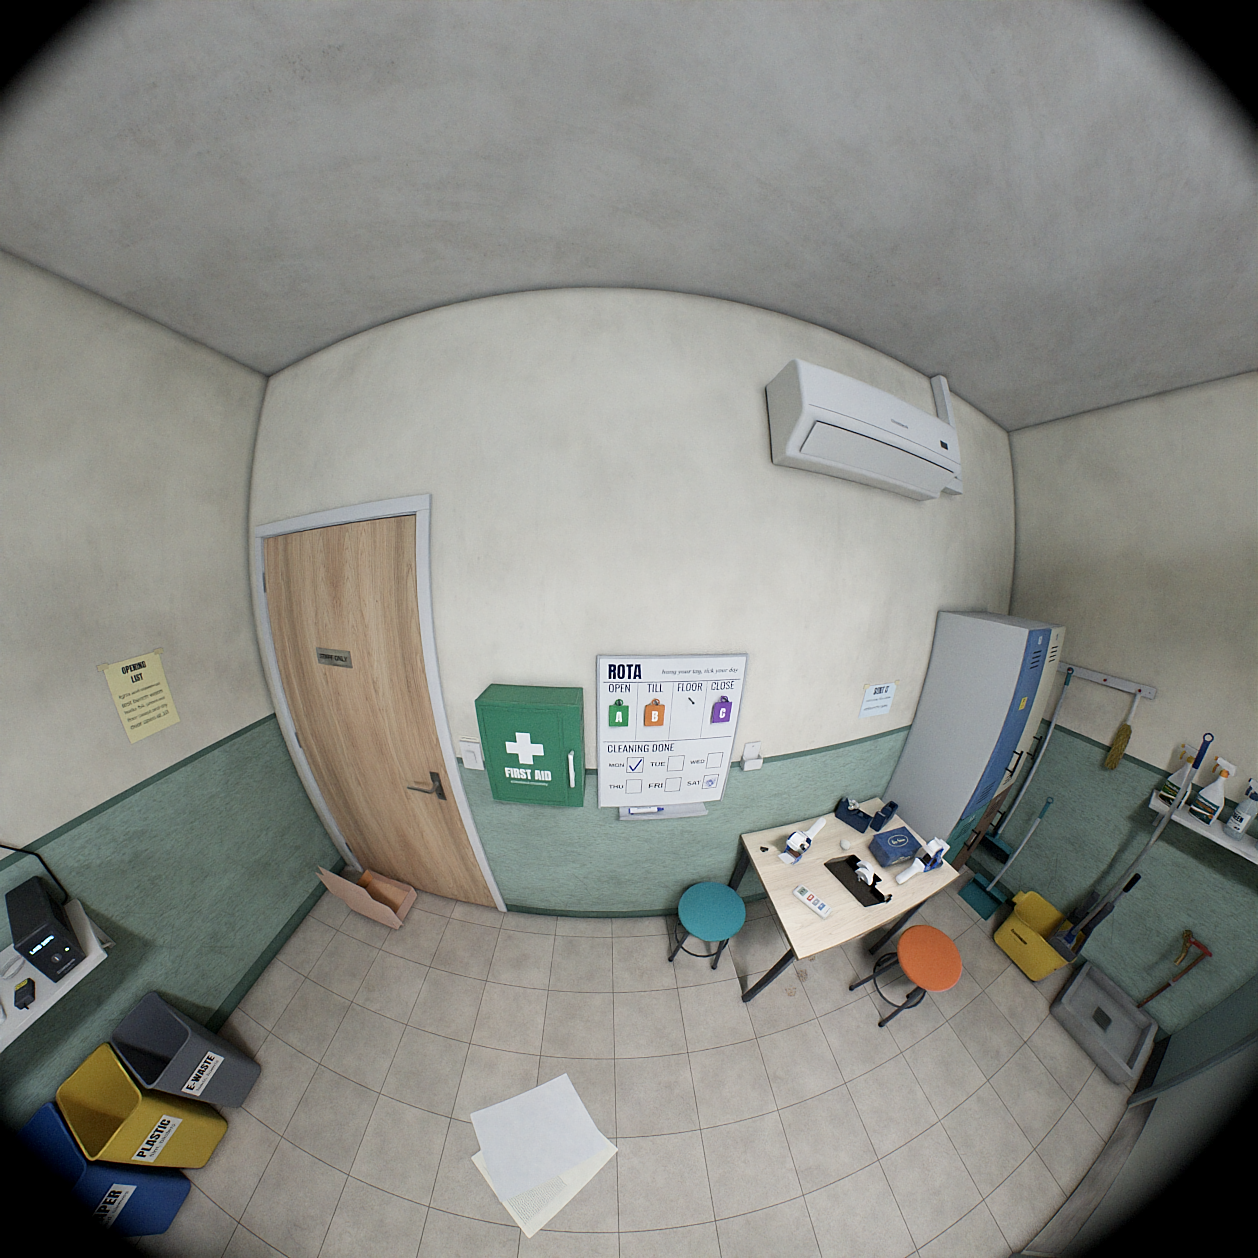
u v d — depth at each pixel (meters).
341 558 0.800
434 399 0.732
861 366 0.728
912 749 0.928
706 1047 0.405
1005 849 0.565
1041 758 0.574
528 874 1.022
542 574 0.829
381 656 0.856
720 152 0.195
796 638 0.877
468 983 0.635
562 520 0.808
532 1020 0.524
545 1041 0.440
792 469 0.796
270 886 0.533
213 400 0.427
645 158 0.232
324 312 0.486
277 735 0.872
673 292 0.689
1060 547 0.570
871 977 0.438
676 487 0.801
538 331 0.708
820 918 0.543
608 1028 0.516
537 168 0.247
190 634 0.495
